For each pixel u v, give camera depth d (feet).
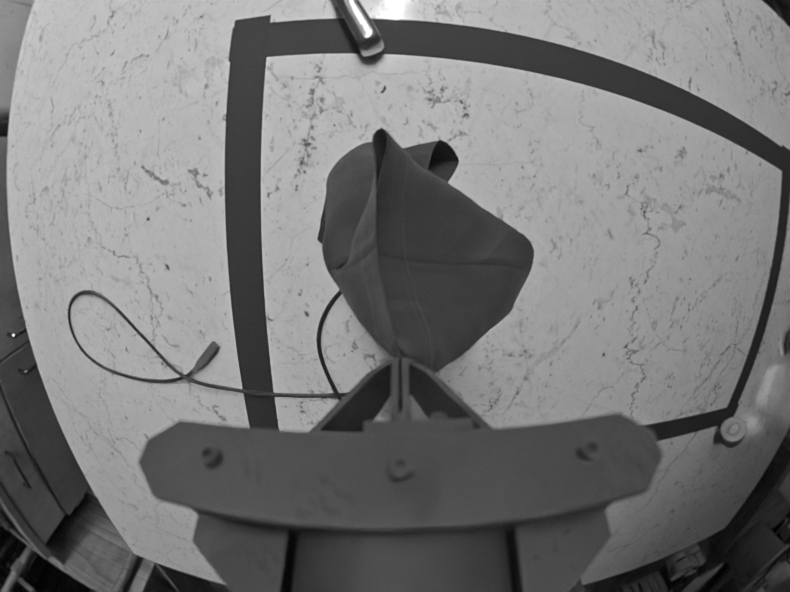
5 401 1.567
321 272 1.141
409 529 0.184
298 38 0.915
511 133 1.005
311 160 1.036
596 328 1.198
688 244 1.095
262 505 0.193
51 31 0.793
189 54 0.913
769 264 1.107
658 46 0.868
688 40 0.839
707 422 1.379
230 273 1.141
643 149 0.998
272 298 1.168
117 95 0.937
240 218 1.087
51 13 0.756
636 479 0.186
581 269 1.132
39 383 1.965
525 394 1.279
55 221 1.072
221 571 0.229
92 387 1.313
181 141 1.006
